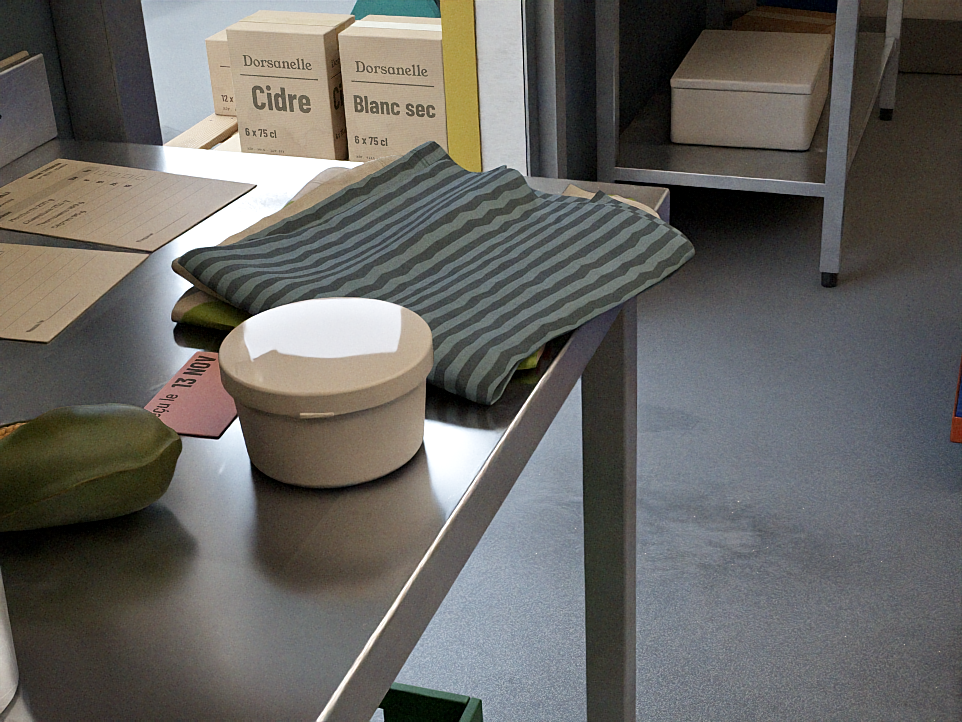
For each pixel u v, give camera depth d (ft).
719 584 7.102
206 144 11.839
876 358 9.073
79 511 2.493
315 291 3.153
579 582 7.167
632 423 4.146
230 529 2.545
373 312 2.768
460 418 2.852
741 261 10.453
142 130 4.660
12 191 4.073
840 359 9.082
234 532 2.536
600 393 4.052
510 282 3.194
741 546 7.373
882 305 9.725
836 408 8.551
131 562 2.470
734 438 8.303
